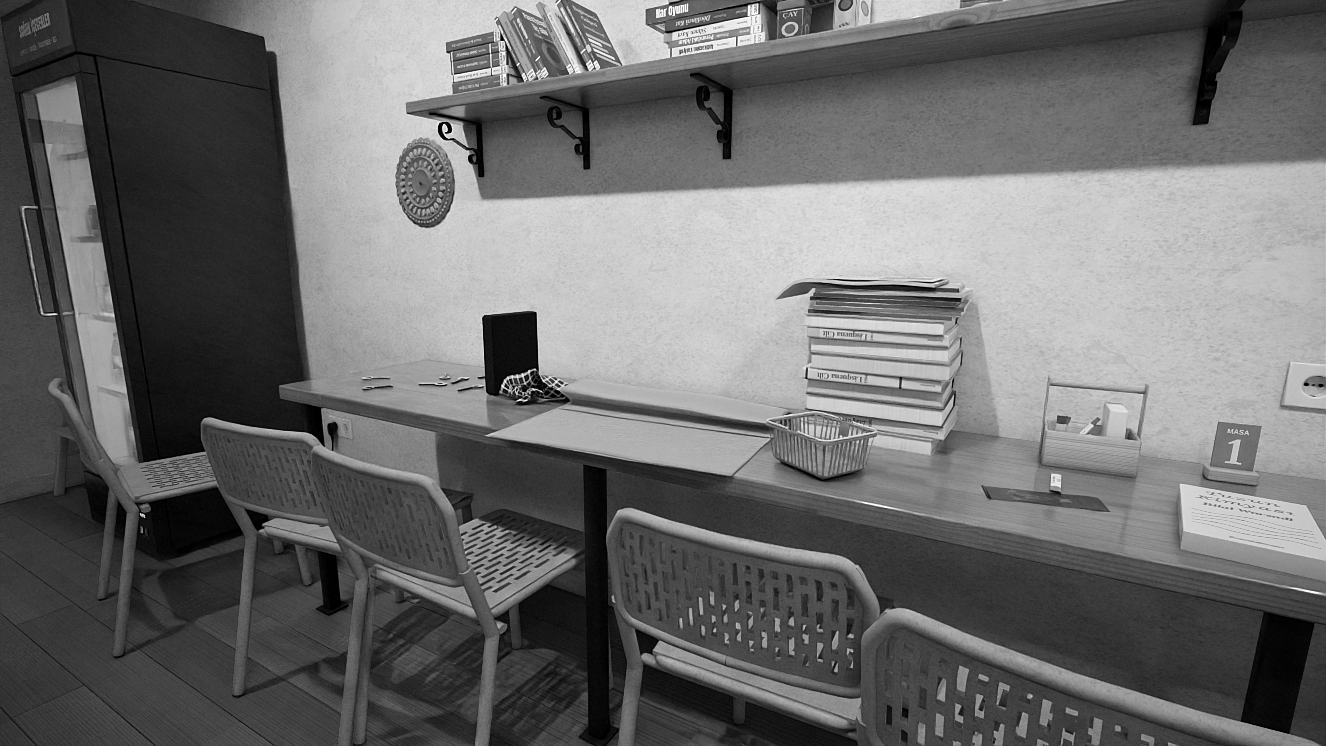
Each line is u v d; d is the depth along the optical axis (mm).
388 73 2231
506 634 1945
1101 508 1024
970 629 1531
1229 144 1153
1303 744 518
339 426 2732
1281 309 1155
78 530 2644
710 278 1727
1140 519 986
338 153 2443
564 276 1982
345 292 2566
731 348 1730
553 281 2008
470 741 1523
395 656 1838
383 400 1731
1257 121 1130
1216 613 1279
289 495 1449
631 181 1803
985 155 1351
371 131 2326
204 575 2286
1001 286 1376
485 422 1518
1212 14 1078
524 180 2000
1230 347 1200
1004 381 1404
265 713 1612
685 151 1703
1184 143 1185
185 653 1848
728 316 1719
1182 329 1231
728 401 1539
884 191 1465
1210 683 1303
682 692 1694
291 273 2738
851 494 1081
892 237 1473
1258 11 1064
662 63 1457
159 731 1550
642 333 1870
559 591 2190
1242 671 1273
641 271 1836
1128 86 1212
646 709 1631
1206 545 870
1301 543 847
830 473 1170
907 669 1628
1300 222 1123
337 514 1330
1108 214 1260
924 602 1577
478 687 1710
